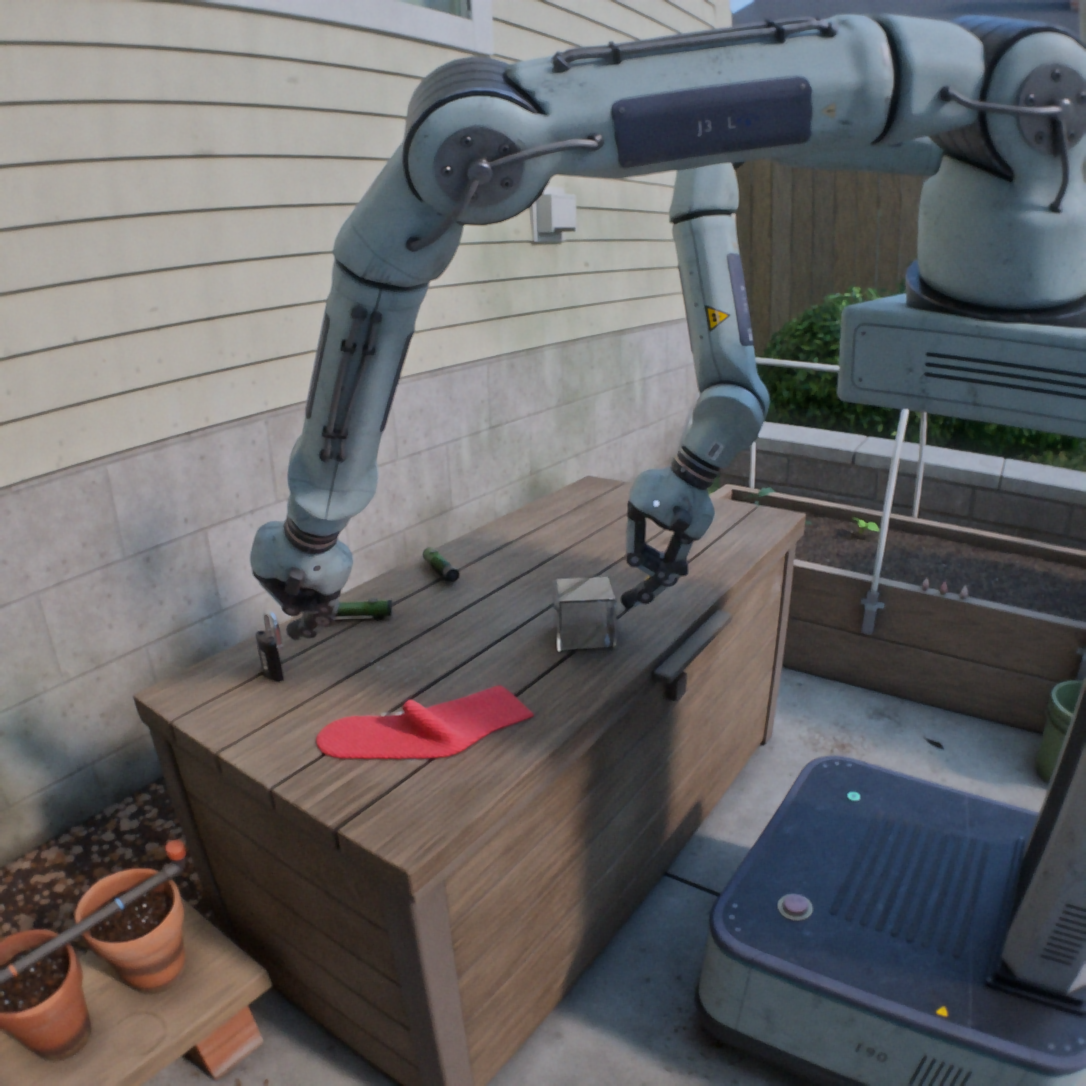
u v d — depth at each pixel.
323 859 0.812
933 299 0.556
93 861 1.384
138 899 0.963
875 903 0.935
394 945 0.774
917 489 2.161
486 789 0.796
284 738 0.888
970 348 0.531
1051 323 0.499
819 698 1.870
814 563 1.991
